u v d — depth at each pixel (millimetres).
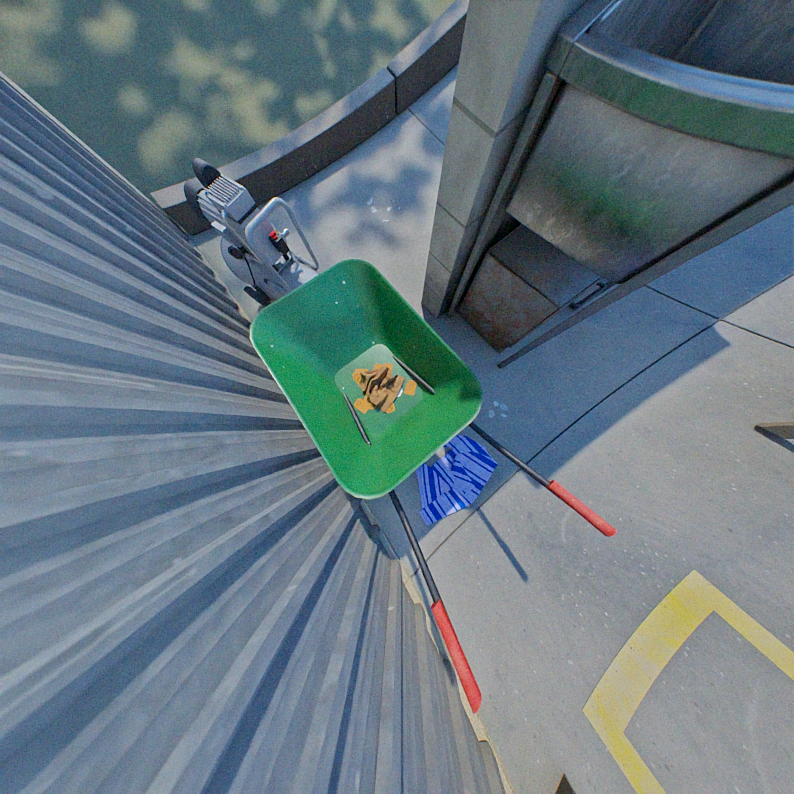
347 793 420
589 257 609
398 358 902
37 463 334
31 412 350
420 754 583
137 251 890
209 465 460
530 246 885
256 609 408
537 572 950
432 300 1226
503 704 868
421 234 1539
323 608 522
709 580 949
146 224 1206
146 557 342
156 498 382
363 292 828
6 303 454
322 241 1564
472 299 1142
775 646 912
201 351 758
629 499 1016
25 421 350
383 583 800
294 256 1025
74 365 443
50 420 364
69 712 267
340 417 762
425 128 1810
